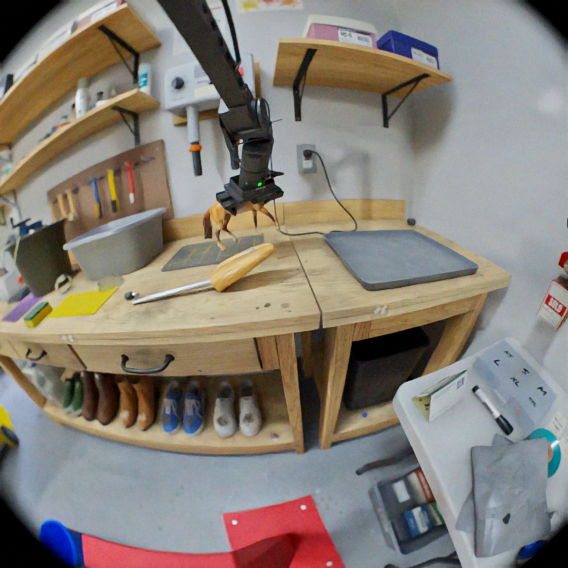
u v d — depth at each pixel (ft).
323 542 1.312
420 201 2.723
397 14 1.268
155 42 1.175
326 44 1.036
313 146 2.268
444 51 1.125
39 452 1.278
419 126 2.223
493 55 0.624
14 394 2.041
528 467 0.352
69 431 2.129
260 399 2.893
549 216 0.871
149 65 1.335
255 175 1.276
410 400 1.078
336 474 2.278
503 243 1.462
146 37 1.002
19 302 1.348
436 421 0.906
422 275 1.245
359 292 1.258
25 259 1.126
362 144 2.452
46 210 1.937
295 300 1.228
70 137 1.366
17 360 2.049
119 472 1.860
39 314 1.014
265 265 1.680
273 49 1.658
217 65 0.530
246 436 2.347
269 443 2.261
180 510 1.607
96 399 2.338
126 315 1.147
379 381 2.250
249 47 1.599
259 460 2.546
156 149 2.029
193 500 1.809
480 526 0.243
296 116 2.182
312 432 2.973
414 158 2.581
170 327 1.047
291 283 1.404
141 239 1.768
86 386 2.284
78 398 2.190
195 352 1.264
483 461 0.538
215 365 1.341
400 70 1.312
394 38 0.993
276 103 2.076
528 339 1.180
